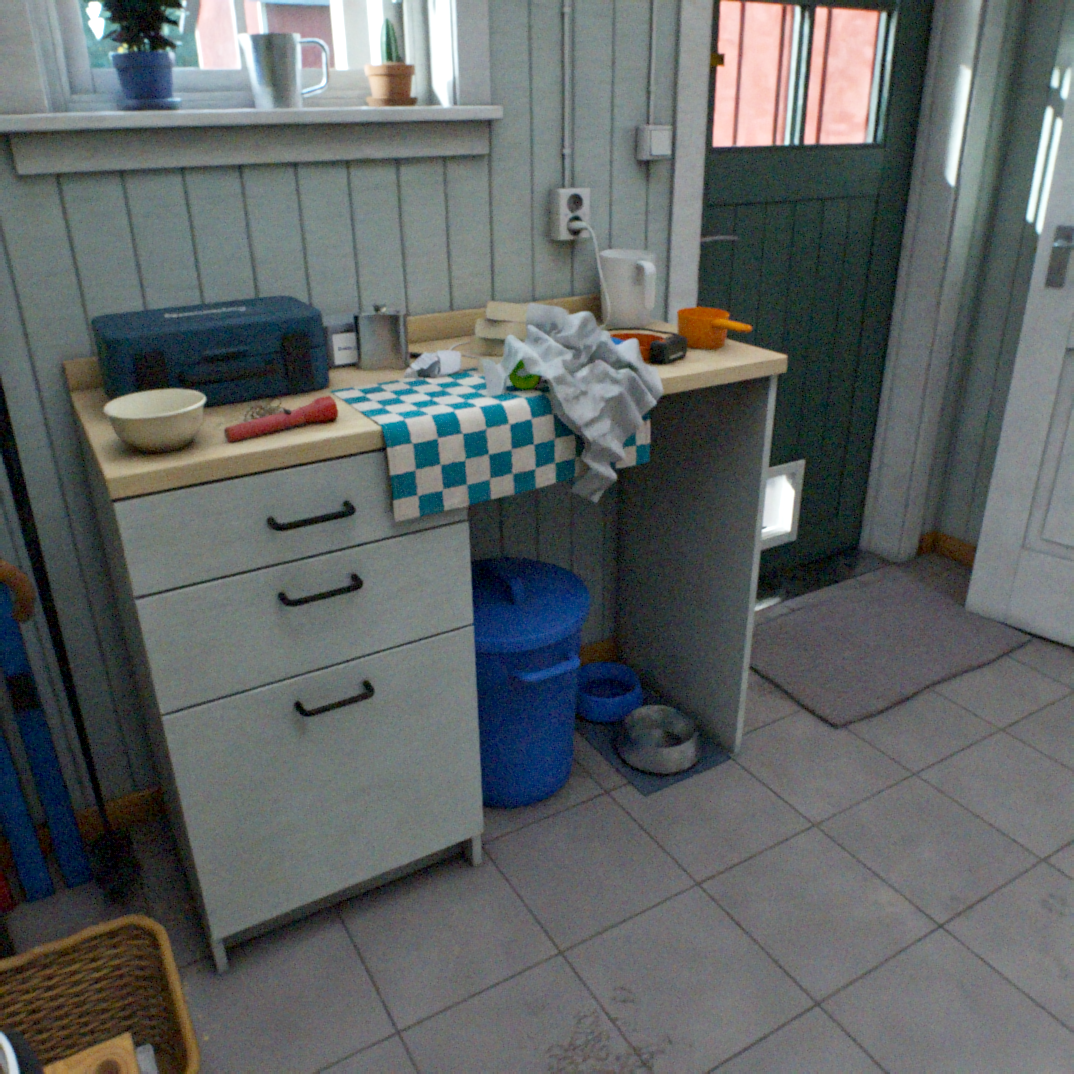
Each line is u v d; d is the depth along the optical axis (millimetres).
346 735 1452
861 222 2480
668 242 2016
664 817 1850
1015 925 1579
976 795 1888
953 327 2600
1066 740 2047
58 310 1464
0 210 1376
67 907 1652
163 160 1453
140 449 1196
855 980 1488
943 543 2910
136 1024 1359
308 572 1316
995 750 2021
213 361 1376
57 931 1602
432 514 1387
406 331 1568
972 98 2325
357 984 1498
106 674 1724
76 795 1775
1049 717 2127
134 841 1807
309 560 1310
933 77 2378
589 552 2221
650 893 1667
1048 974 1485
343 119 1538
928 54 2371
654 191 1951
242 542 1249
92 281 1474
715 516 1898
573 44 1745
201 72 1551
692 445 1912
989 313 2608
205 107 1555
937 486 2854
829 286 2505
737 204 2248
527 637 1682
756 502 1779
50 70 1425
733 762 2004
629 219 1944
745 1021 1423
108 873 1619
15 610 1122
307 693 1387
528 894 1670
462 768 1602
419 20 1680
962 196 2426
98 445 1241
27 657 1543
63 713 1705
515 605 1761
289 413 1276
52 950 1257
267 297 1562
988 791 1899
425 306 1782
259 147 1518
